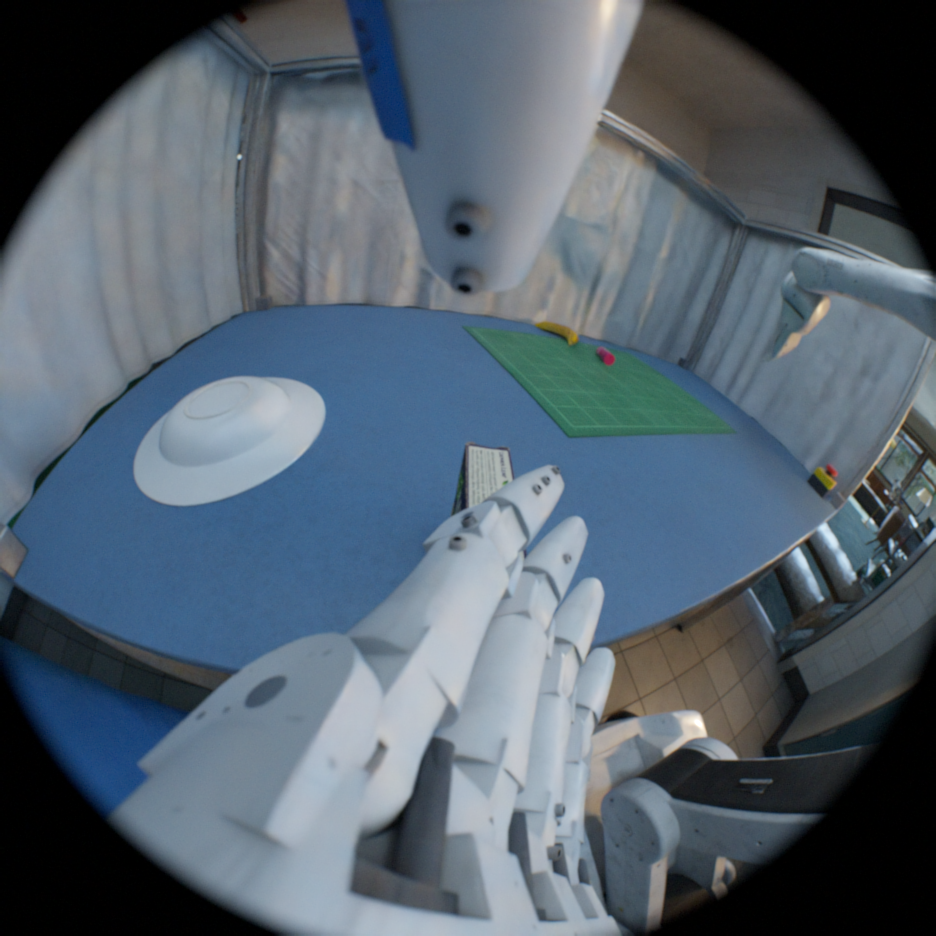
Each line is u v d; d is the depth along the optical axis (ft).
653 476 1.018
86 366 0.602
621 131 1.318
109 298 0.642
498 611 0.173
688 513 0.880
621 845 0.504
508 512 0.190
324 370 1.228
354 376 1.218
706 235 2.082
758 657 2.512
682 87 1.492
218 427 0.662
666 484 0.993
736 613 3.176
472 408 1.153
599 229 2.125
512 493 0.204
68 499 0.399
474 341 1.876
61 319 0.385
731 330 2.557
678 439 1.343
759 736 1.541
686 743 0.875
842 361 1.211
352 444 0.867
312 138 1.273
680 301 2.683
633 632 0.534
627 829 0.540
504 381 1.422
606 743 1.294
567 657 0.190
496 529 0.170
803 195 1.351
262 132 1.045
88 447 0.566
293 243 1.871
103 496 0.472
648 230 2.131
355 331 1.718
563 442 1.079
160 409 0.822
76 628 1.206
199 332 1.476
